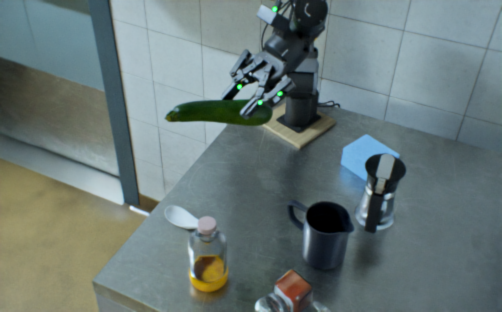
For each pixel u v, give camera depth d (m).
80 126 2.558
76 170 2.699
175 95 2.025
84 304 2.164
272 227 1.263
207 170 1.398
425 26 1.481
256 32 1.718
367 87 1.658
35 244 2.374
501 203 1.332
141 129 2.216
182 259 1.194
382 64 1.594
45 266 2.292
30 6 2.252
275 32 1.052
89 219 2.478
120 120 2.229
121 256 1.198
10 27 2.377
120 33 1.970
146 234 1.243
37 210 2.514
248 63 1.107
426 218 1.292
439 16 1.451
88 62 2.292
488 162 1.436
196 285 1.125
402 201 1.330
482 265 1.199
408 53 1.543
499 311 1.119
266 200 1.325
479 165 1.428
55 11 2.207
